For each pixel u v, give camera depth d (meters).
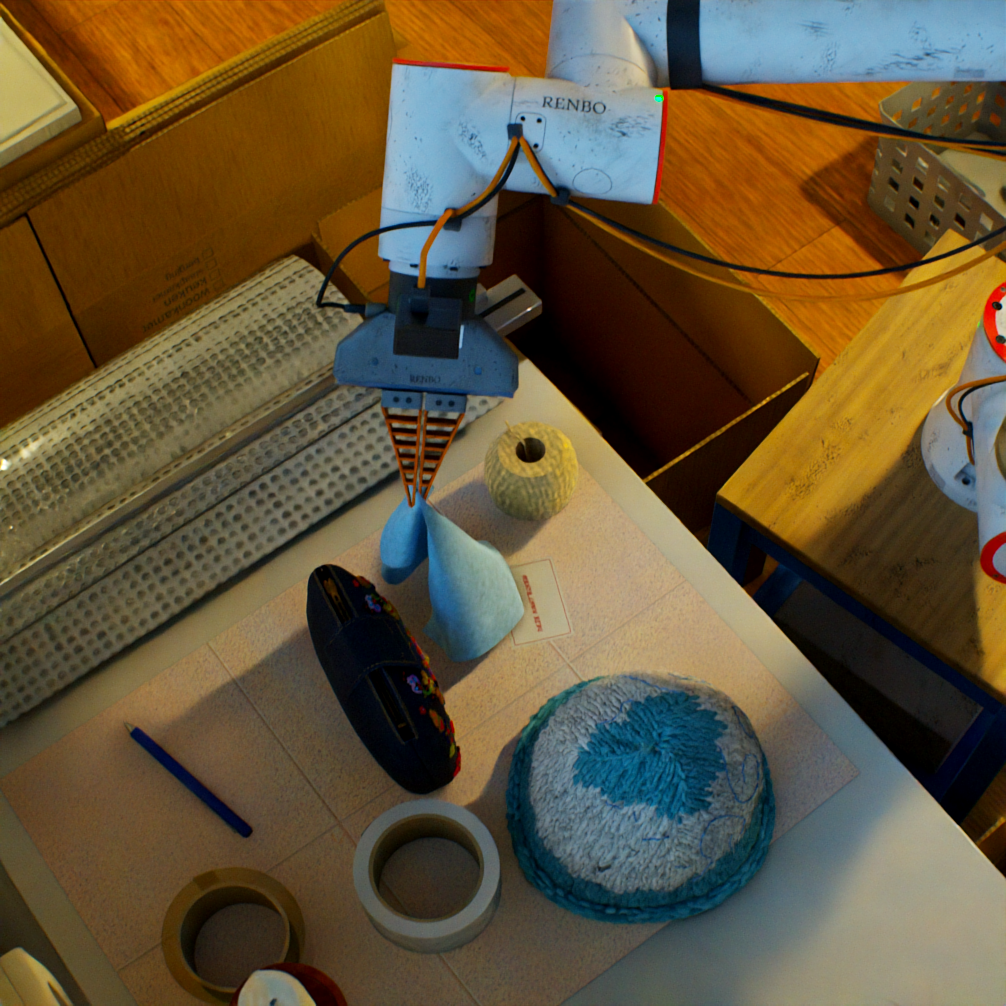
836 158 2.456
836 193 2.420
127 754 1.207
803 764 1.183
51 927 1.140
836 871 1.141
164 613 1.268
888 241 2.370
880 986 1.096
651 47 1.070
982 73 1.041
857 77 1.065
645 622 1.247
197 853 1.166
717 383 1.889
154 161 1.688
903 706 1.733
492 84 1.030
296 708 1.222
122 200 1.695
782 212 2.404
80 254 1.706
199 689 1.232
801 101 2.520
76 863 1.164
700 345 1.874
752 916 1.128
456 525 1.296
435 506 1.306
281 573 1.282
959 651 1.422
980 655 1.419
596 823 1.063
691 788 1.053
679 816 1.050
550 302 2.199
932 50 1.031
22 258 1.662
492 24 2.630
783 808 1.167
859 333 1.600
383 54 1.788
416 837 1.162
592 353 2.172
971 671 1.412
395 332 1.013
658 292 1.895
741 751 1.087
